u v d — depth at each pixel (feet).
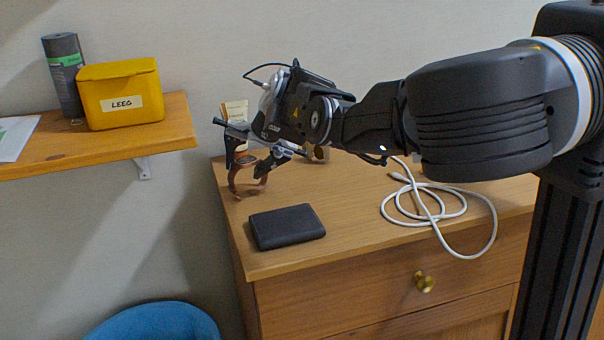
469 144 1.120
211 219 3.815
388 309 2.791
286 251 2.447
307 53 3.459
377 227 2.587
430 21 3.637
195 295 4.090
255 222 2.603
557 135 1.226
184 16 3.103
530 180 2.931
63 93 2.836
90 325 3.907
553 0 3.881
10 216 3.323
